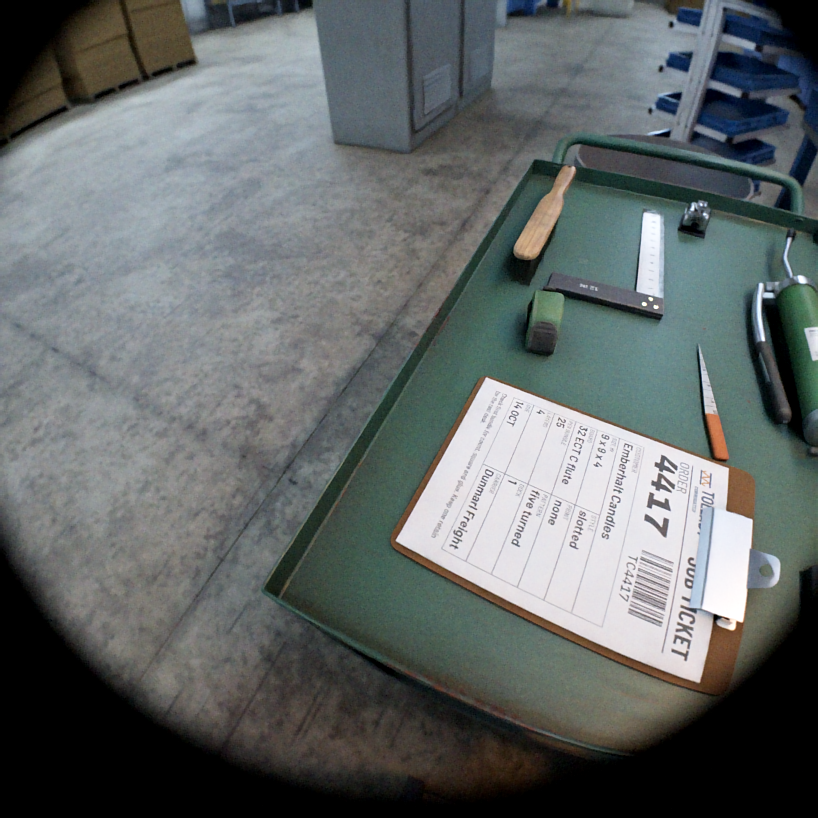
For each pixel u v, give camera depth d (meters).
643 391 0.488
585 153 1.414
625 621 0.314
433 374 0.517
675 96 1.781
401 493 0.409
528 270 0.619
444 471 0.419
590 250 0.704
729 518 0.358
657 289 0.615
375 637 0.319
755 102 1.804
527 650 0.308
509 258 0.692
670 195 0.826
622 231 0.746
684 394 0.482
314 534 0.379
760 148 1.878
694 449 0.429
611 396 0.485
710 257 0.684
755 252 0.695
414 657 0.308
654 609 0.318
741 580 0.316
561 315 0.499
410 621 0.327
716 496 0.385
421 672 0.300
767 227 0.758
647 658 0.292
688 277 0.645
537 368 0.520
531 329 0.509
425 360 0.534
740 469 0.405
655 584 0.332
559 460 0.423
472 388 0.500
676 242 0.718
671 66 1.608
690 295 0.613
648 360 0.523
